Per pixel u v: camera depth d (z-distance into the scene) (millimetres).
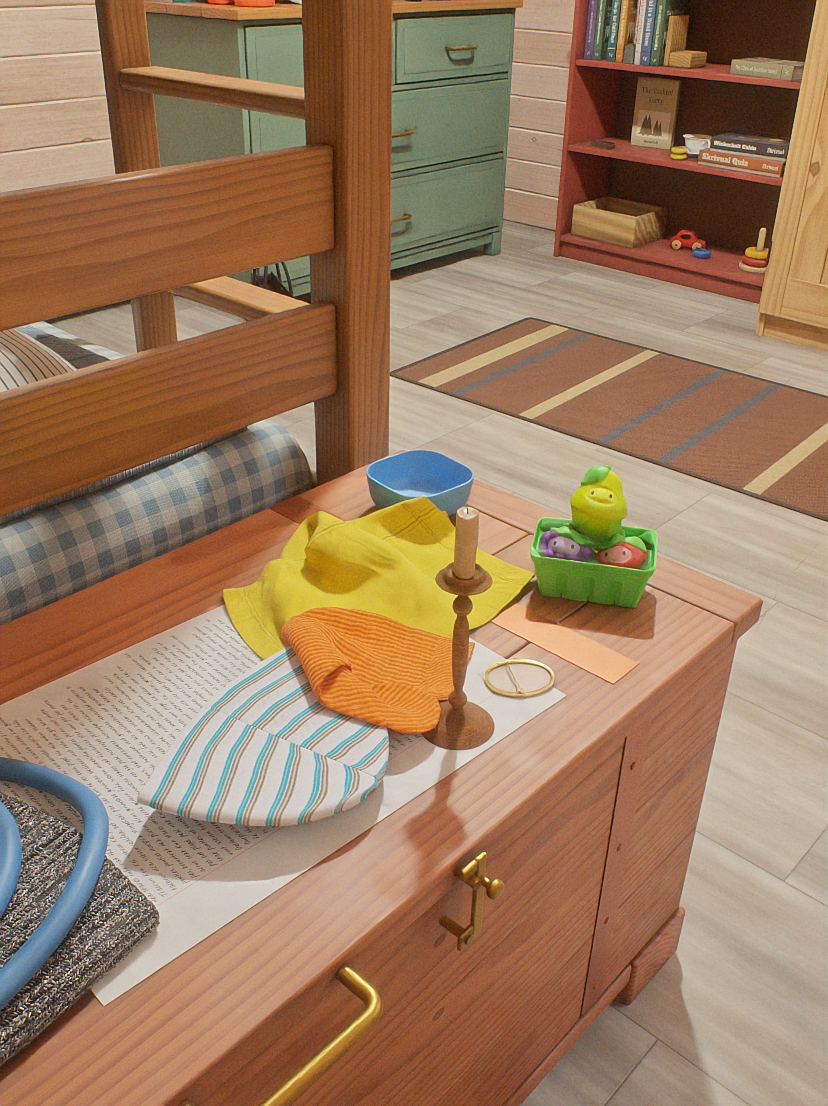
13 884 625
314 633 830
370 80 1070
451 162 3547
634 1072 1098
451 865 692
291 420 2551
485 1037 887
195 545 1042
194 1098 563
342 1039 589
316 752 738
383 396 1265
